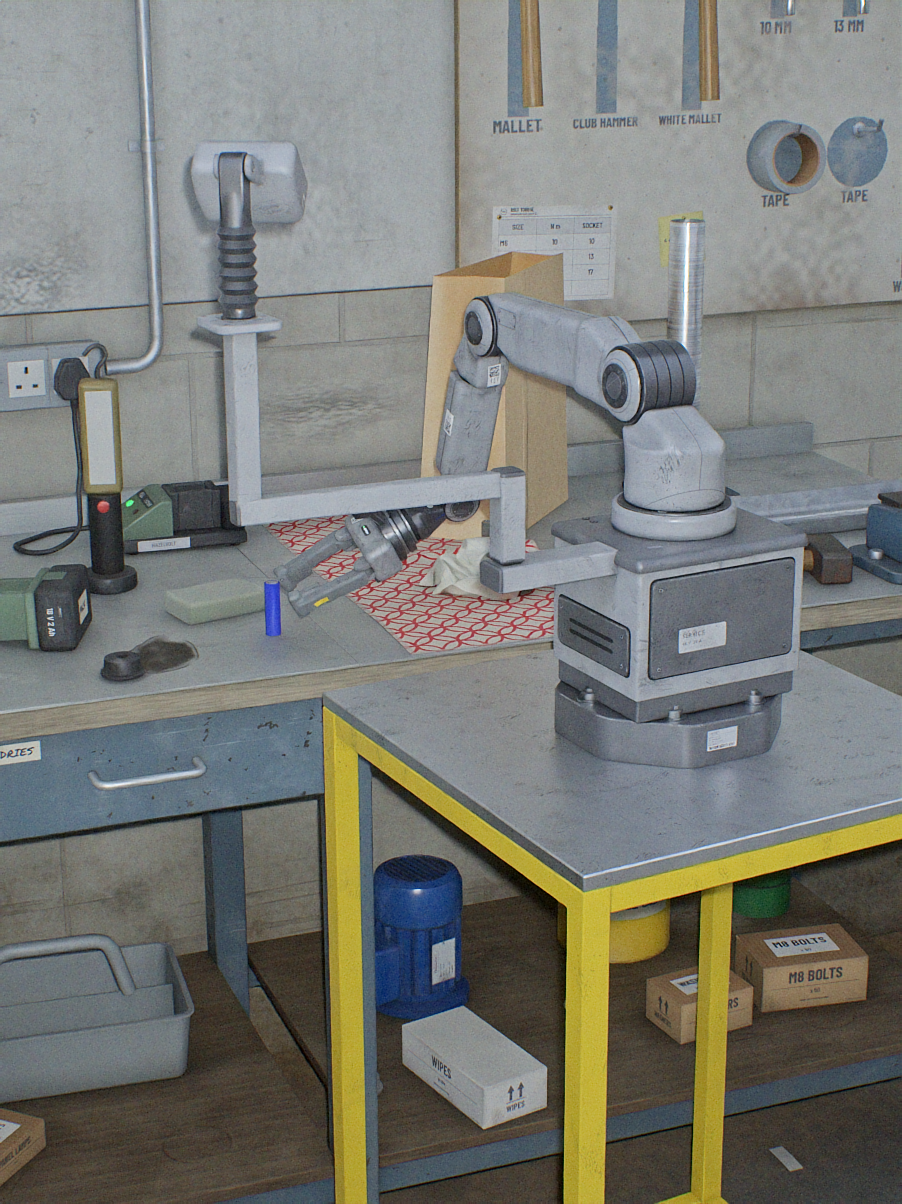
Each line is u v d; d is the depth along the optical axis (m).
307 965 3.170
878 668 3.588
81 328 2.937
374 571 2.499
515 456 2.888
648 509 2.094
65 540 2.927
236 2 2.889
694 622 2.061
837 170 3.274
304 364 3.069
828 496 3.055
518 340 2.301
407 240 3.073
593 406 3.256
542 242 3.129
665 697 2.077
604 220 3.156
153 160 2.887
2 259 2.872
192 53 2.887
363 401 3.118
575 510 3.059
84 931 3.193
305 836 3.284
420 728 2.195
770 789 2.034
